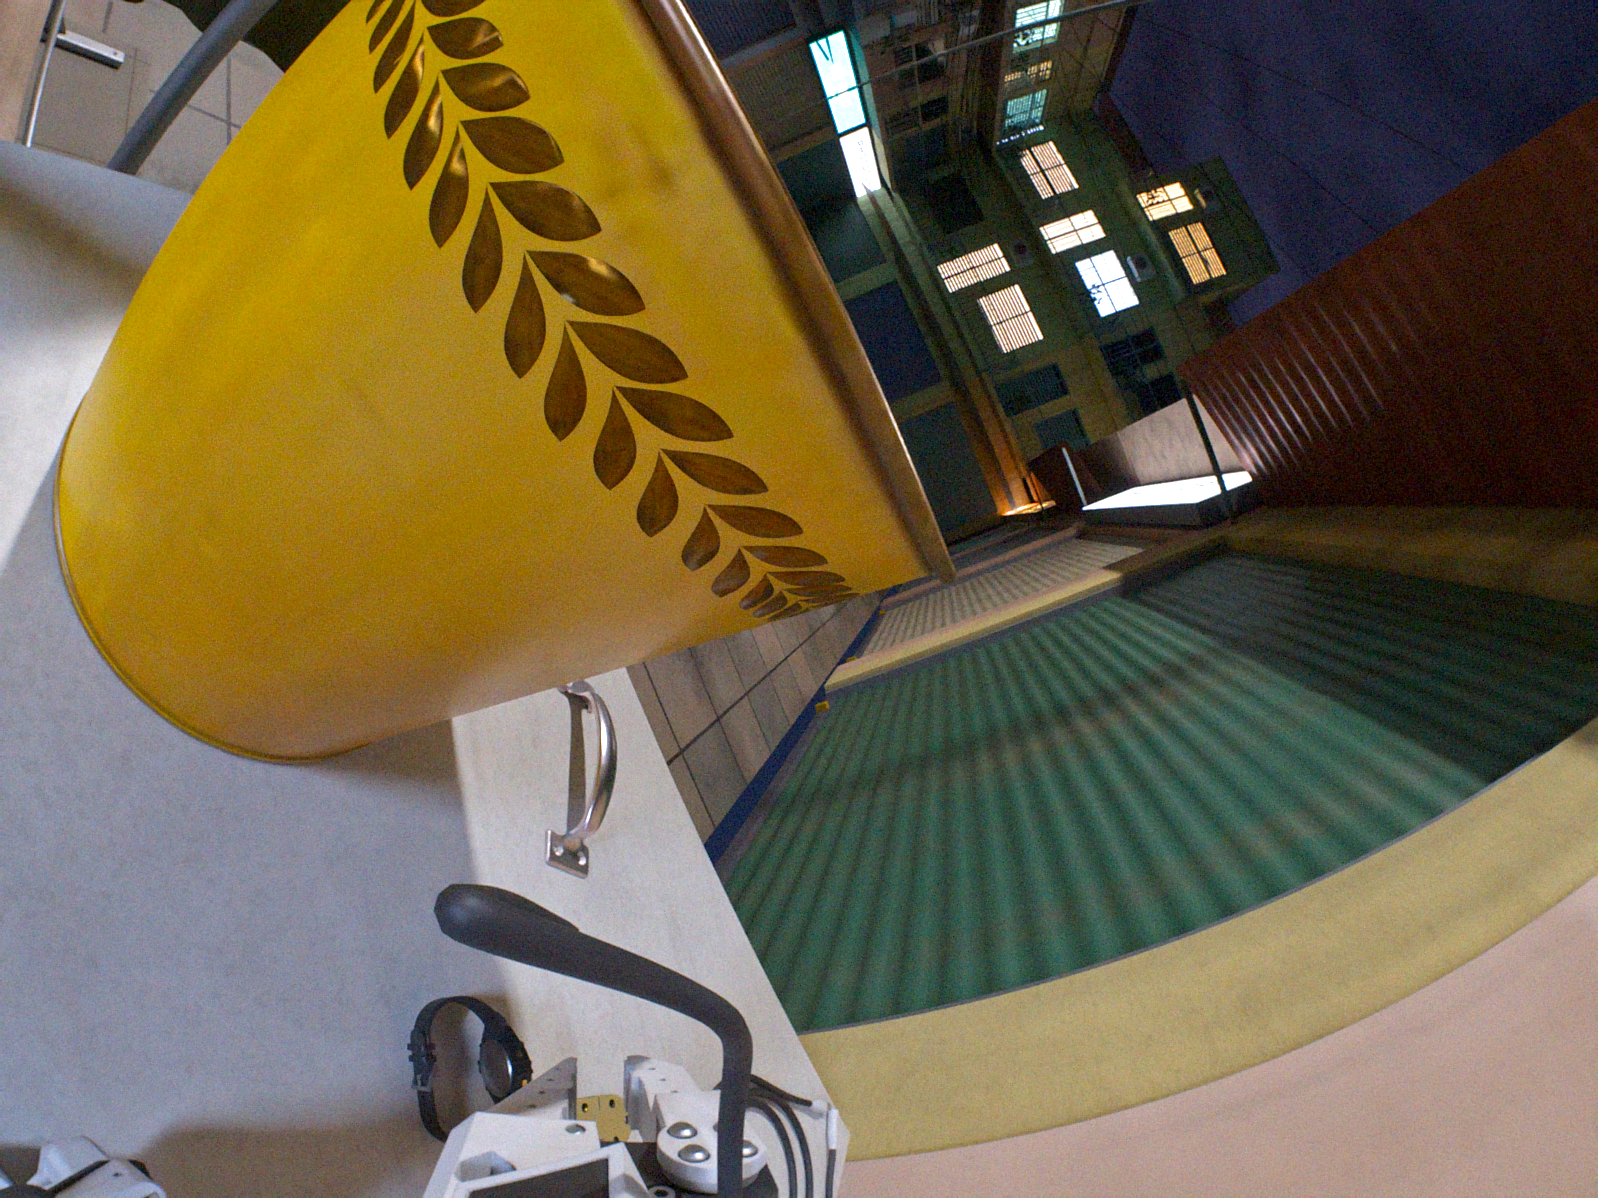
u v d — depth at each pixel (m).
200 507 0.142
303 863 0.251
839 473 0.137
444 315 0.111
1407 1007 0.466
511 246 0.103
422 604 0.162
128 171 0.337
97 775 0.171
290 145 0.103
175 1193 0.121
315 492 0.136
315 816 0.268
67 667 0.170
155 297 0.130
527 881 0.390
